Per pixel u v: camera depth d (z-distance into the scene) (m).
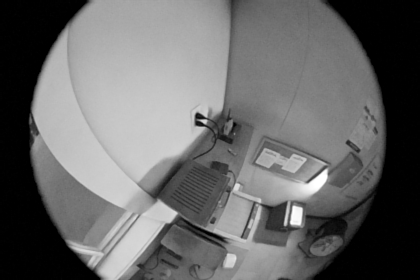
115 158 0.176
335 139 0.398
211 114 0.607
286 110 0.544
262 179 1.021
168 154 0.363
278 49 0.368
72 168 0.071
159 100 0.248
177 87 0.289
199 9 0.185
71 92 0.054
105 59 0.092
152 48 0.162
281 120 0.597
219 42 0.379
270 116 0.625
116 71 0.123
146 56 0.161
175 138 0.372
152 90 0.217
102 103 0.122
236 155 0.540
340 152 0.393
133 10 0.068
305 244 0.601
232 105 0.721
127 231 0.363
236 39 0.440
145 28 0.119
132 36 0.109
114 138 0.166
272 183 0.981
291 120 0.558
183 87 0.312
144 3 0.071
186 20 0.183
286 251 0.661
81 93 0.078
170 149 0.365
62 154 0.053
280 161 0.757
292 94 0.471
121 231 0.335
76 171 0.079
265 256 0.711
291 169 0.736
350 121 0.262
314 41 0.211
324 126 0.428
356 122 0.218
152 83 0.208
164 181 0.389
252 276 0.451
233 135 0.586
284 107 0.542
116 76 0.127
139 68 0.162
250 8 0.269
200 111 0.466
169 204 0.283
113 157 0.171
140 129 0.225
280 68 0.428
